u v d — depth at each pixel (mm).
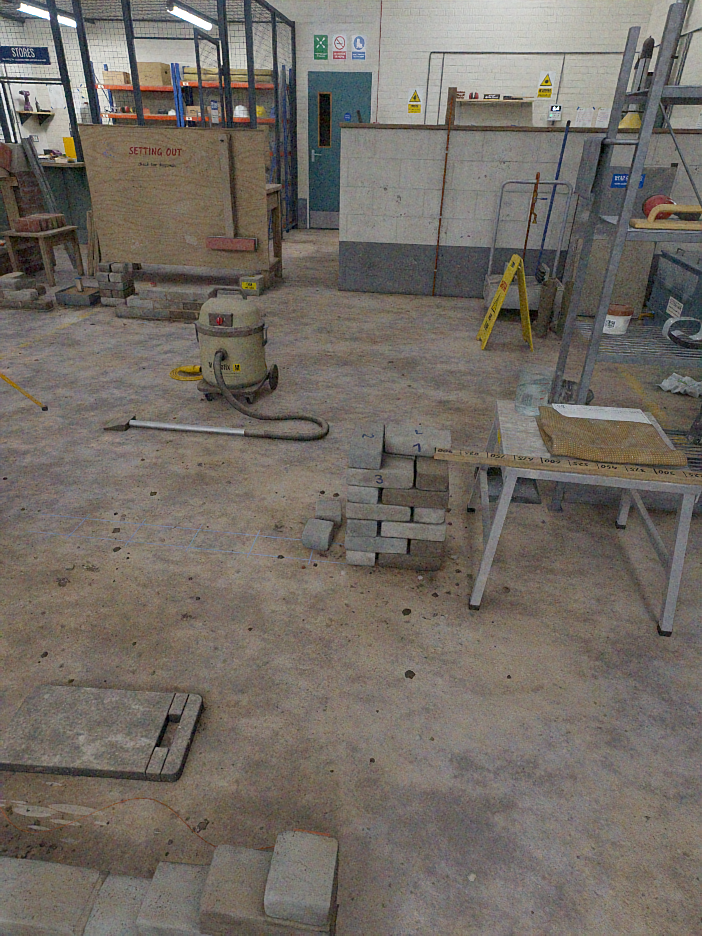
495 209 5137
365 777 1385
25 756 1377
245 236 5415
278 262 5982
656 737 1498
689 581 2029
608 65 7746
